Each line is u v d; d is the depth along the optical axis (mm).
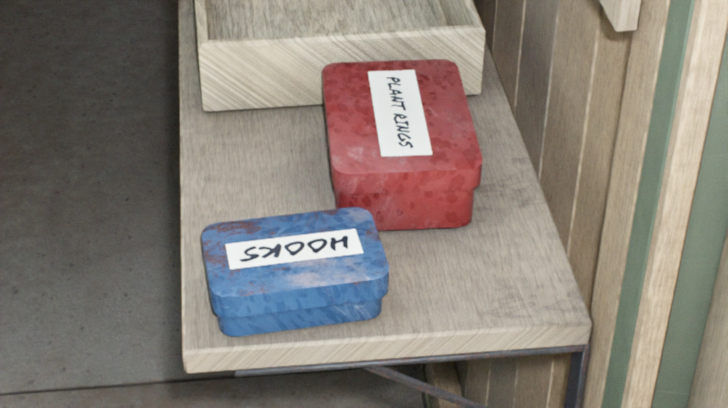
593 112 901
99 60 2198
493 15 1210
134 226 1844
